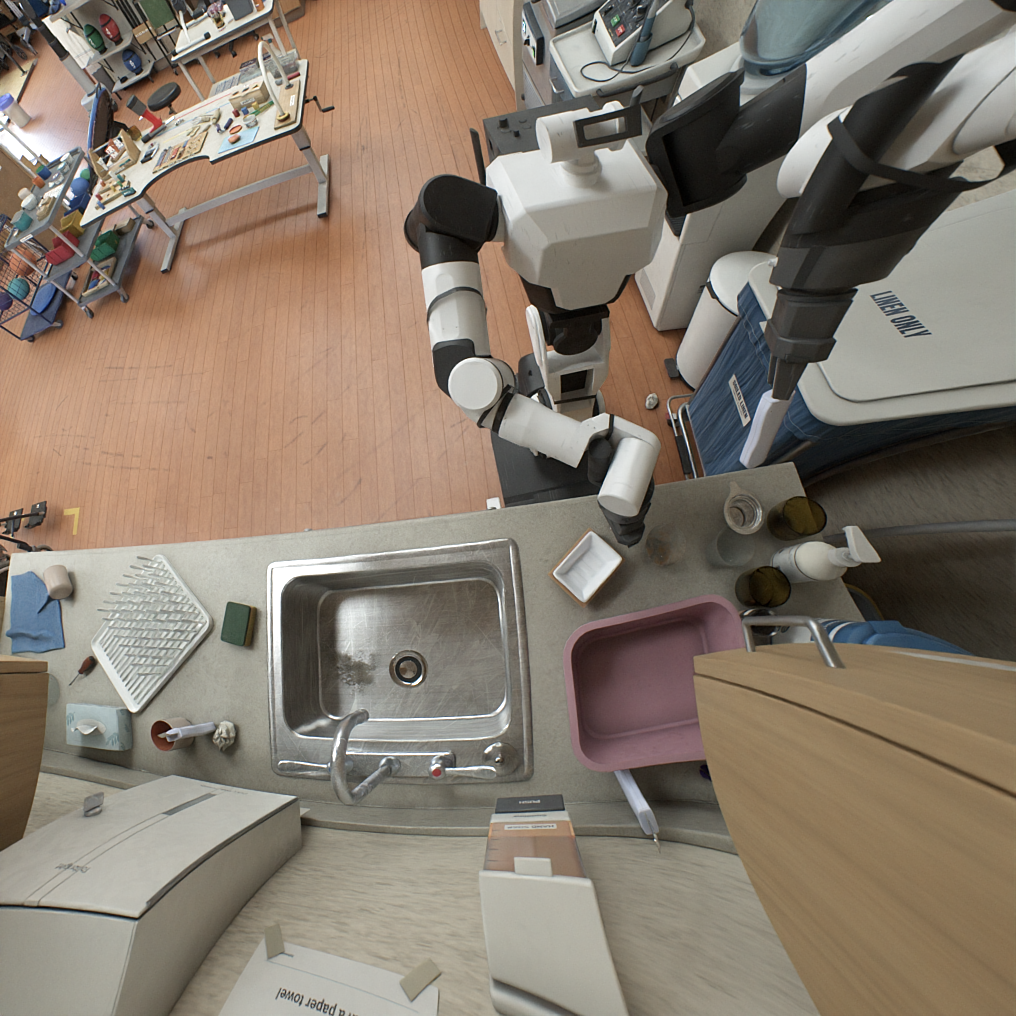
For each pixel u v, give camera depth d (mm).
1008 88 334
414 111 2964
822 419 788
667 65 1407
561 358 1076
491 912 398
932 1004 235
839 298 416
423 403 2125
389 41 3521
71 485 2675
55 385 3102
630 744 697
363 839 700
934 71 336
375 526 1044
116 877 419
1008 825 173
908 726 187
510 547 939
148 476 2479
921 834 200
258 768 926
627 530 753
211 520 2255
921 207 368
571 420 667
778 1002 422
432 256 675
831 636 577
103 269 3149
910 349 776
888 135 351
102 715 1027
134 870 428
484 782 789
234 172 3330
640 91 564
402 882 548
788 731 250
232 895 486
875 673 248
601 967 366
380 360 2269
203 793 680
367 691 1086
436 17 3449
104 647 1148
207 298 2825
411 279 2386
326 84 3509
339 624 1165
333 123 3193
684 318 1774
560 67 1581
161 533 2325
